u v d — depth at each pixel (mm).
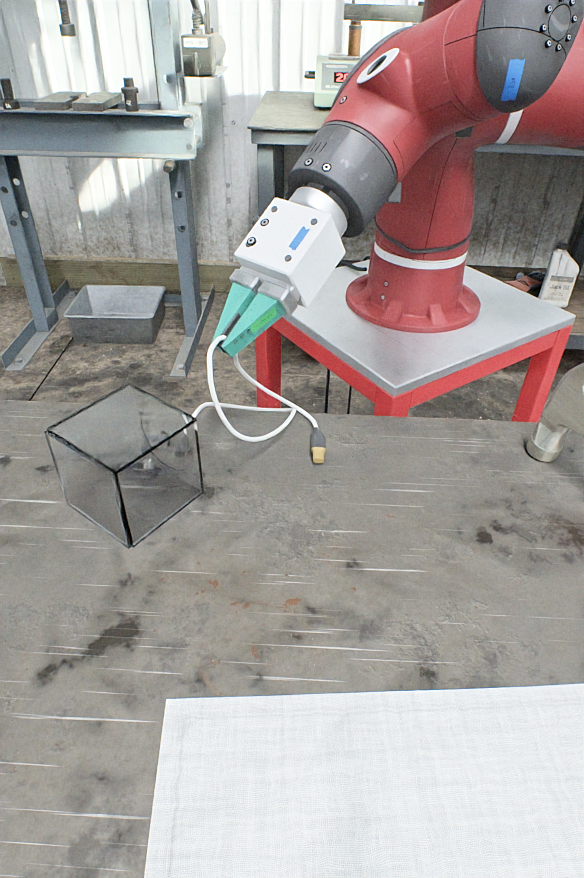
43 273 2363
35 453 508
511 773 309
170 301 2656
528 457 519
